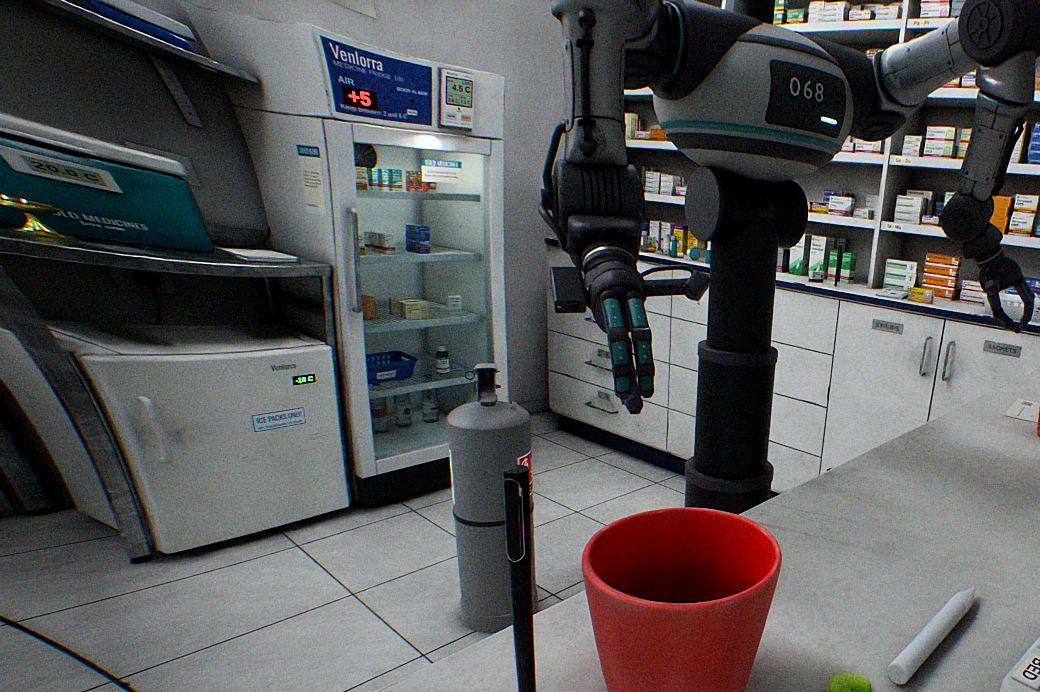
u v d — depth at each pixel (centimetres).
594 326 298.6
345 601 181.2
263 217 229.4
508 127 300.8
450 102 214.4
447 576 201.3
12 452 207.4
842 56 83.1
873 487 72.6
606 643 33.3
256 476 198.4
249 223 226.9
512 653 40.5
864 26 226.1
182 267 178.0
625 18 46.6
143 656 157.0
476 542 170.1
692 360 271.8
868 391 230.8
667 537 40.5
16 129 180.4
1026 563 59.7
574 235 47.5
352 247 203.3
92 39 204.9
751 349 90.5
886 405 228.2
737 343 89.6
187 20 213.0
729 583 40.9
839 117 79.0
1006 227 219.0
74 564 190.1
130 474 183.6
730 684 35.2
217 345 194.2
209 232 219.3
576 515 249.6
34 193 182.1
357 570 196.6
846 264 253.2
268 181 219.5
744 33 73.4
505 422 164.4
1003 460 86.8
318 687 148.9
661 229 300.4
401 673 158.0
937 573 56.0
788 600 49.5
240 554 195.8
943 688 42.1
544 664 39.9
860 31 232.7
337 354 216.9
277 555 197.4
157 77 210.4
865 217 245.5
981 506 71.1
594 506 258.3
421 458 243.3
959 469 81.5
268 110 206.6
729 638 33.1
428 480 248.8
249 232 226.2
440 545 217.8
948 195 226.0
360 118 194.8
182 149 214.0
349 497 231.0
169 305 218.1
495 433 162.7
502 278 253.1
